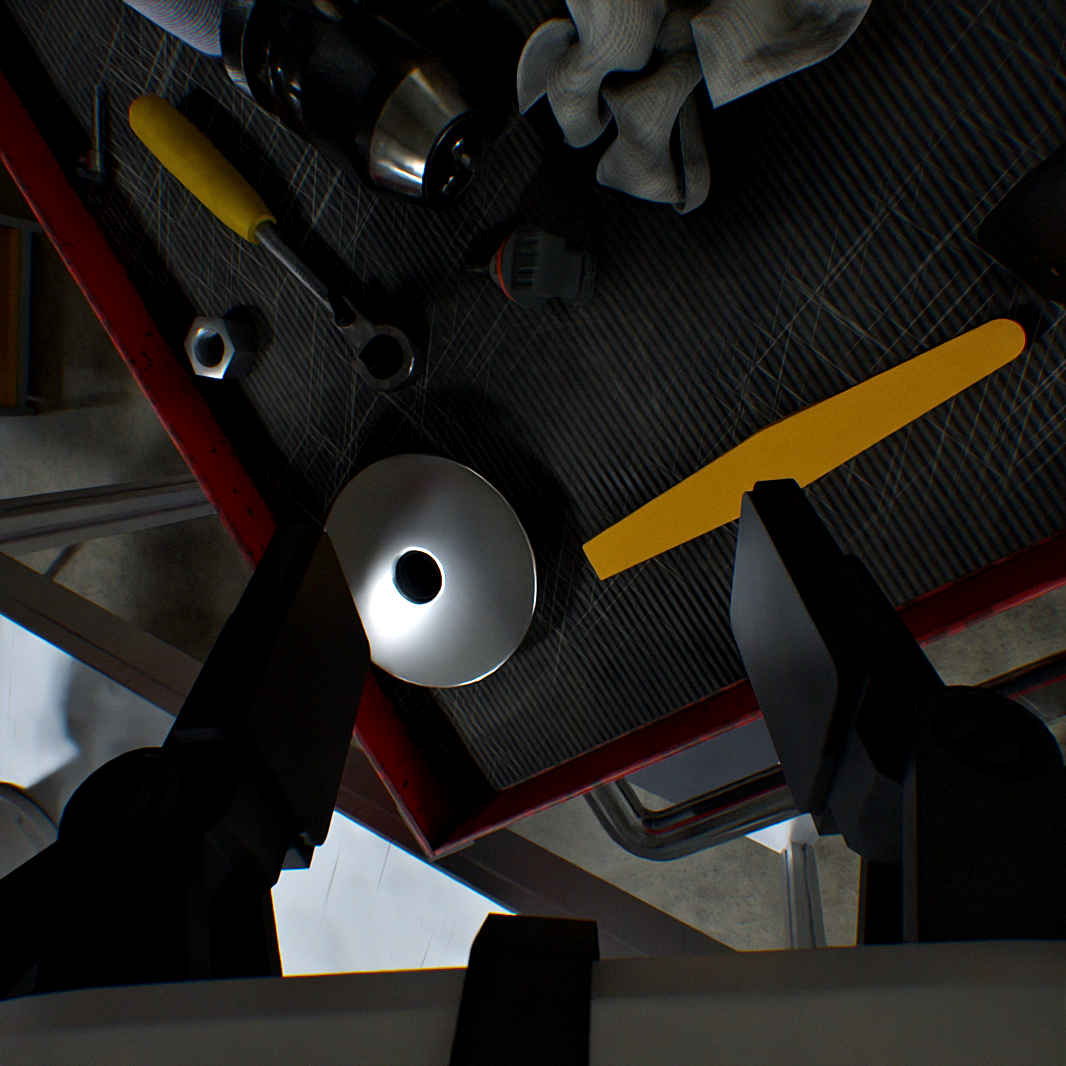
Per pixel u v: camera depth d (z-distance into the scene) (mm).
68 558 1701
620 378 276
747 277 252
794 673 81
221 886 72
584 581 298
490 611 290
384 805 371
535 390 289
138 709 396
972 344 220
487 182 280
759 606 94
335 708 97
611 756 293
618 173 236
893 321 238
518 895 336
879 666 65
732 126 244
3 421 1691
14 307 1526
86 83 343
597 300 273
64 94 349
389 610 307
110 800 66
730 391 262
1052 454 228
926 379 226
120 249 356
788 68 201
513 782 331
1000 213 196
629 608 293
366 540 305
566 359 282
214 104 319
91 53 338
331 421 329
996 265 224
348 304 299
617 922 341
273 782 77
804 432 243
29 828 443
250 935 74
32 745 441
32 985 59
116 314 334
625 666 299
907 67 222
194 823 65
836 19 208
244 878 74
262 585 88
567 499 294
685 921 1275
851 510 254
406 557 302
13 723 444
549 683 314
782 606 84
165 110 306
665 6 218
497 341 291
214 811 69
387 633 311
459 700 333
